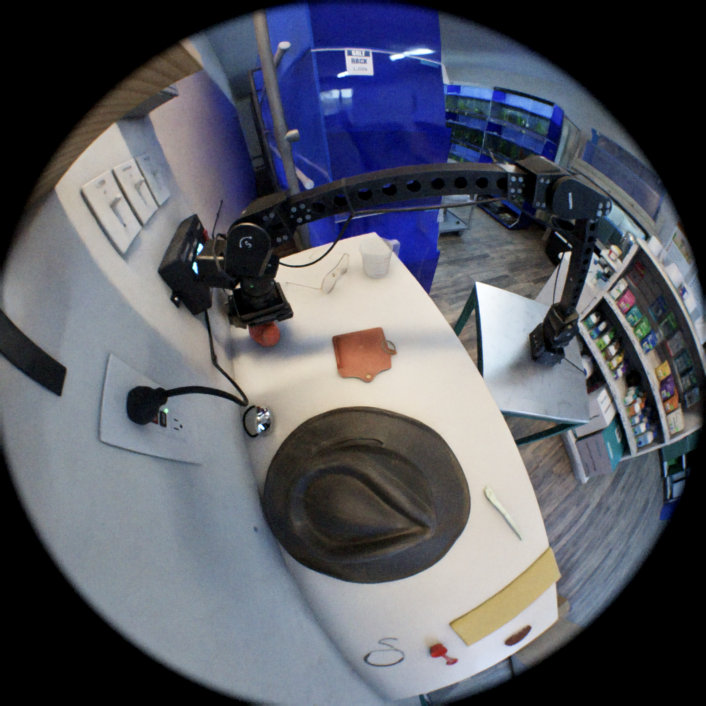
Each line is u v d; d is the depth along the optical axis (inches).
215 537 6.73
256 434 14.85
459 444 13.99
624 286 18.16
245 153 94.93
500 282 67.75
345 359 17.43
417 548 10.29
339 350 17.91
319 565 10.30
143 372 6.94
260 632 3.94
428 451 13.66
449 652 4.57
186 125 11.93
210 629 2.33
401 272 21.89
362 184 7.41
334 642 6.69
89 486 2.33
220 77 26.82
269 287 12.96
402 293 20.52
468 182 6.65
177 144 10.99
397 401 15.90
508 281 67.98
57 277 2.20
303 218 8.87
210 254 10.04
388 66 7.96
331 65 7.49
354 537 8.10
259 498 12.87
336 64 7.44
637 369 22.74
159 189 8.48
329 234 31.77
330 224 28.62
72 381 2.94
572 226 63.98
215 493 8.72
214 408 12.54
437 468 12.91
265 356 18.42
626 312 20.72
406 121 14.96
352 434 14.52
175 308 10.89
